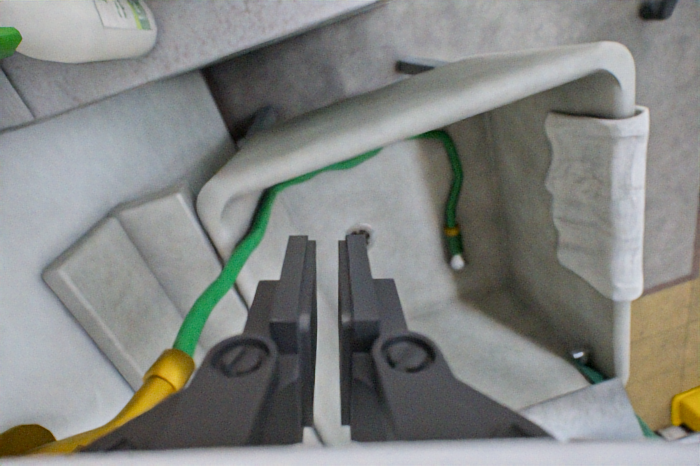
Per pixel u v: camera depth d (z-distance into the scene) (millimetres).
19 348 304
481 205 872
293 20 368
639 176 498
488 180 849
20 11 207
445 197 853
